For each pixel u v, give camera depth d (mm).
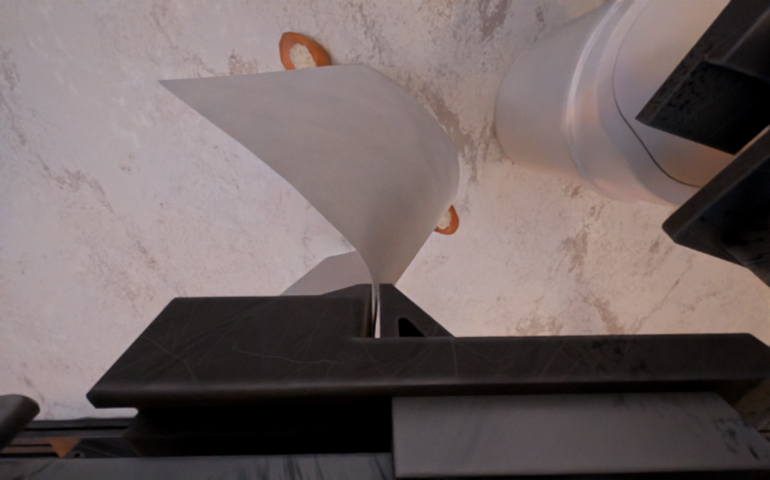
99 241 334
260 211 325
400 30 264
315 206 93
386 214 110
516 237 346
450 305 381
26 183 307
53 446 410
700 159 151
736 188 80
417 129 198
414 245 139
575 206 333
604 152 162
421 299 376
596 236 349
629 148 151
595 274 369
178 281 356
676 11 145
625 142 151
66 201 315
